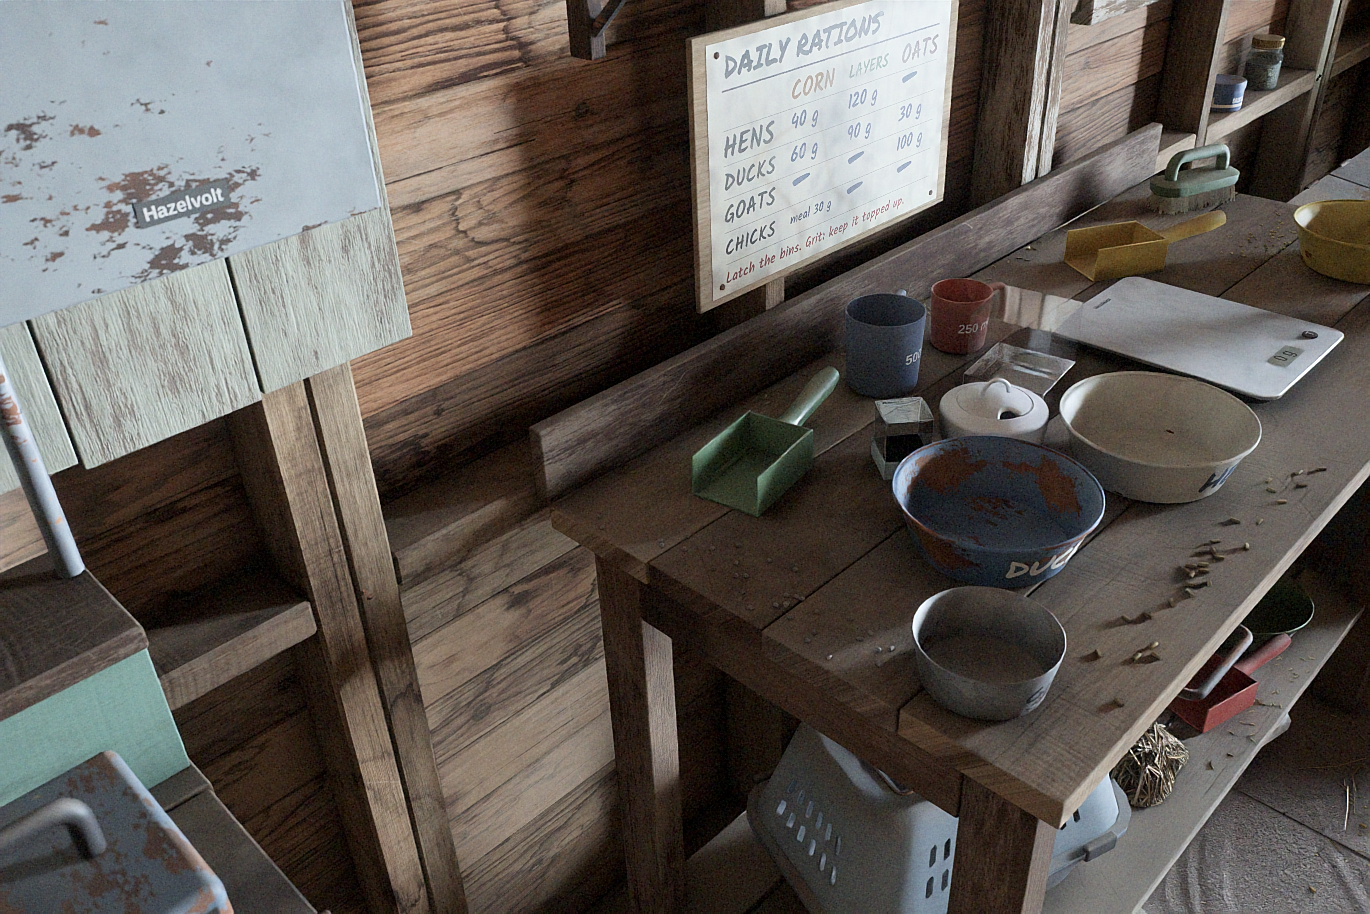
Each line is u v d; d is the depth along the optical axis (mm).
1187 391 1272
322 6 742
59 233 677
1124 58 2039
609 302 1340
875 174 1454
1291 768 1987
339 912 1376
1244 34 2385
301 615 1070
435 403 1209
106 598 817
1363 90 3017
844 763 1357
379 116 1048
